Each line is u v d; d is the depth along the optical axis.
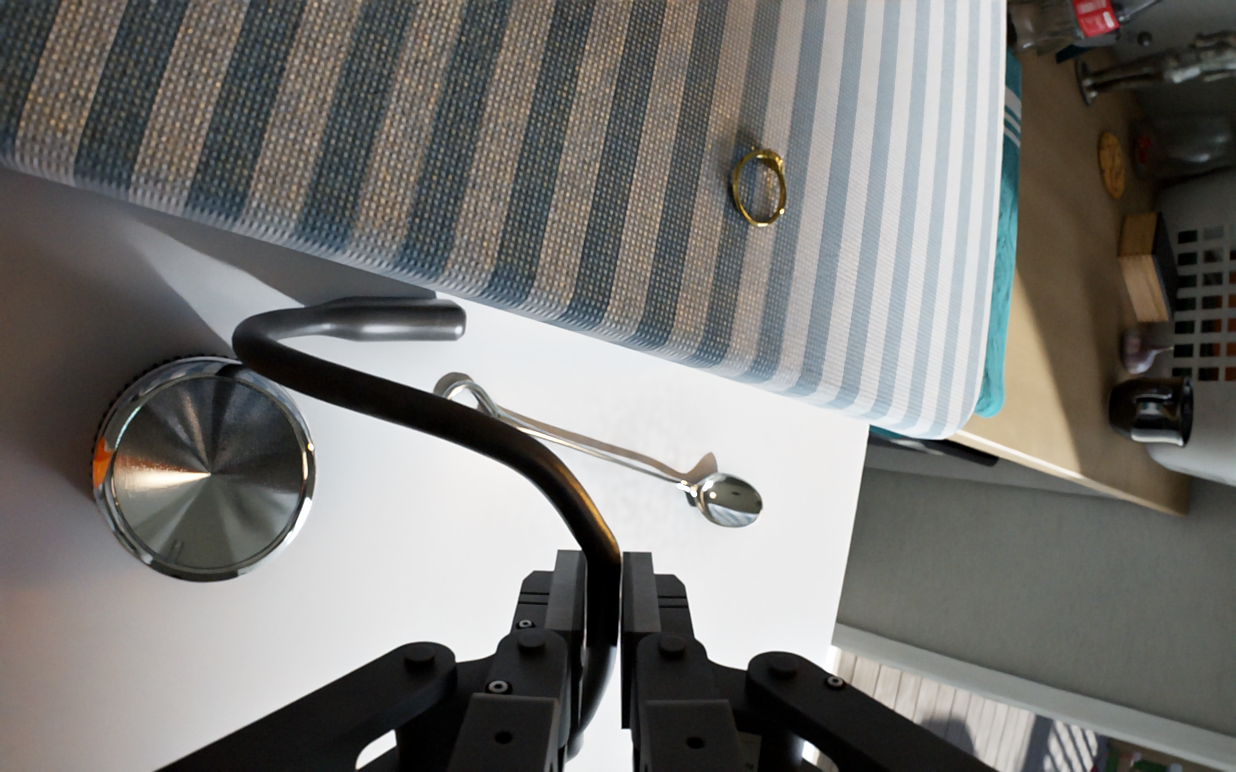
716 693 0.109
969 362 0.267
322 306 0.190
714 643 0.303
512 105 0.149
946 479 1.626
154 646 0.178
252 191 0.120
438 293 0.225
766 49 0.194
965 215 0.263
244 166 0.118
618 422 0.268
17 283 0.156
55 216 0.160
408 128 0.136
